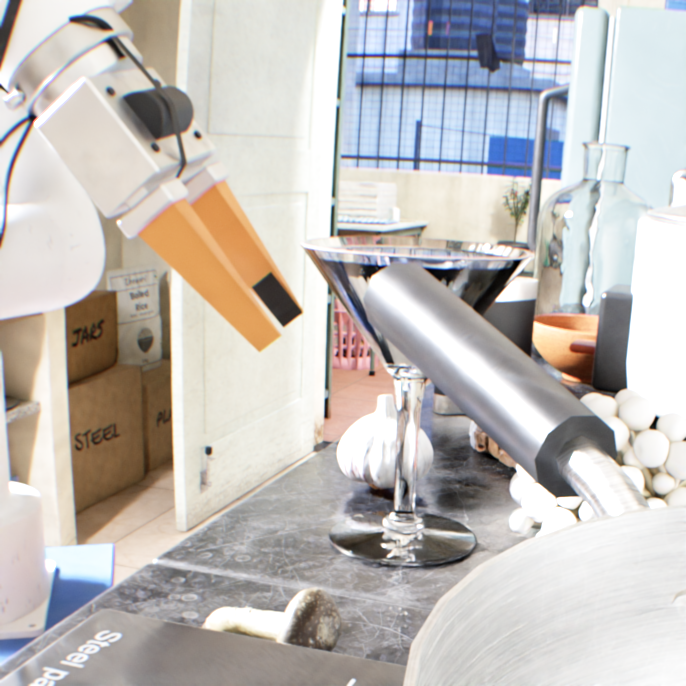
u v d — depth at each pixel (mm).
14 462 2574
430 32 4732
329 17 3072
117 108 500
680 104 1427
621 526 172
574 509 539
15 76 496
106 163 508
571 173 1507
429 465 634
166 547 2781
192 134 569
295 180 3120
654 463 492
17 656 410
